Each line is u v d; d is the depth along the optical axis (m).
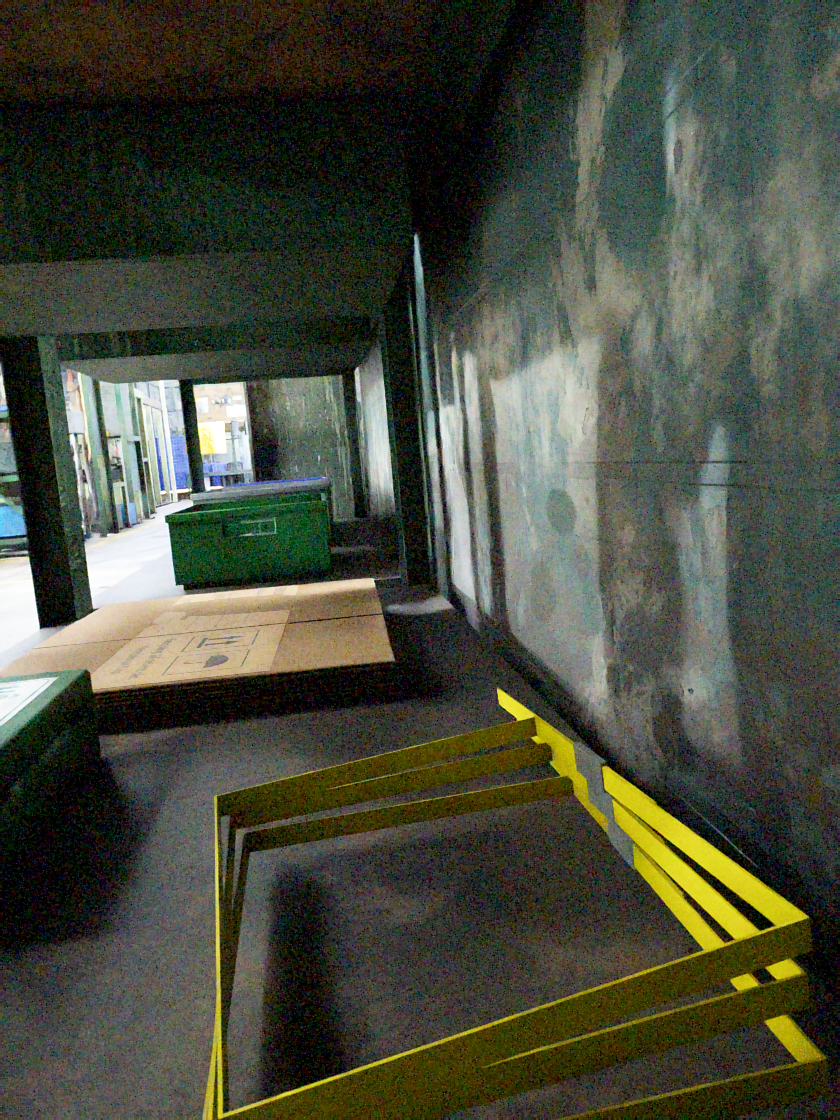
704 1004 0.255
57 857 0.489
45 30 0.669
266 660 0.769
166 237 0.827
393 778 0.469
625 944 0.360
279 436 3.279
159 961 0.376
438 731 0.655
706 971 0.257
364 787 0.466
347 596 1.092
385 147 0.846
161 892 0.438
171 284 0.953
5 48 0.691
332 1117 0.229
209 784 0.584
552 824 0.479
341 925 0.393
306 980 0.353
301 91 0.816
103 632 0.979
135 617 1.068
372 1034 0.317
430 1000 0.334
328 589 1.168
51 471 1.297
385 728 0.673
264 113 0.826
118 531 6.460
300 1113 0.226
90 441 5.996
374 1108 0.236
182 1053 0.315
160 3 0.644
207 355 1.522
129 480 7.526
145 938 0.396
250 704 0.738
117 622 1.042
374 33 0.717
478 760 0.478
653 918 0.377
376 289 1.078
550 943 0.365
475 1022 0.319
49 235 0.812
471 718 0.680
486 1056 0.239
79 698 0.615
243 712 0.743
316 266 0.924
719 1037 0.300
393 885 0.425
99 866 0.474
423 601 1.238
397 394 1.357
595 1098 0.277
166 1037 0.325
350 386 3.068
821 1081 0.248
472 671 0.824
